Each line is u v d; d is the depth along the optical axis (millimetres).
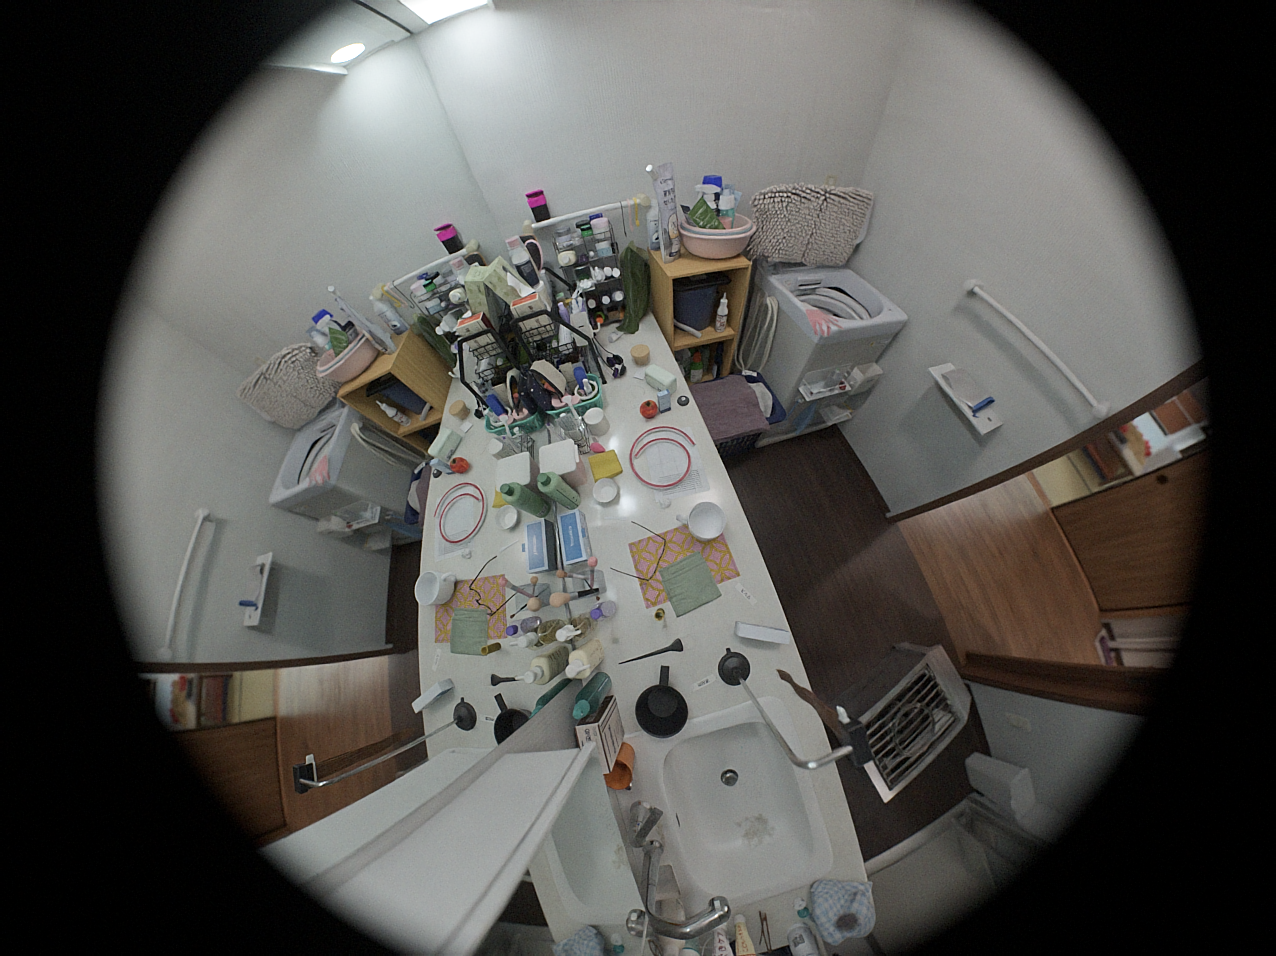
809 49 408
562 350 844
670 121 612
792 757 215
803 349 1037
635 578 677
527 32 317
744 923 218
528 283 751
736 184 835
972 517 1270
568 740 405
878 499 1408
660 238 829
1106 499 756
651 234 911
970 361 726
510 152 589
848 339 942
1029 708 500
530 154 612
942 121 415
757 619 599
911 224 734
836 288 1224
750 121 630
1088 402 351
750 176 811
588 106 532
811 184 851
